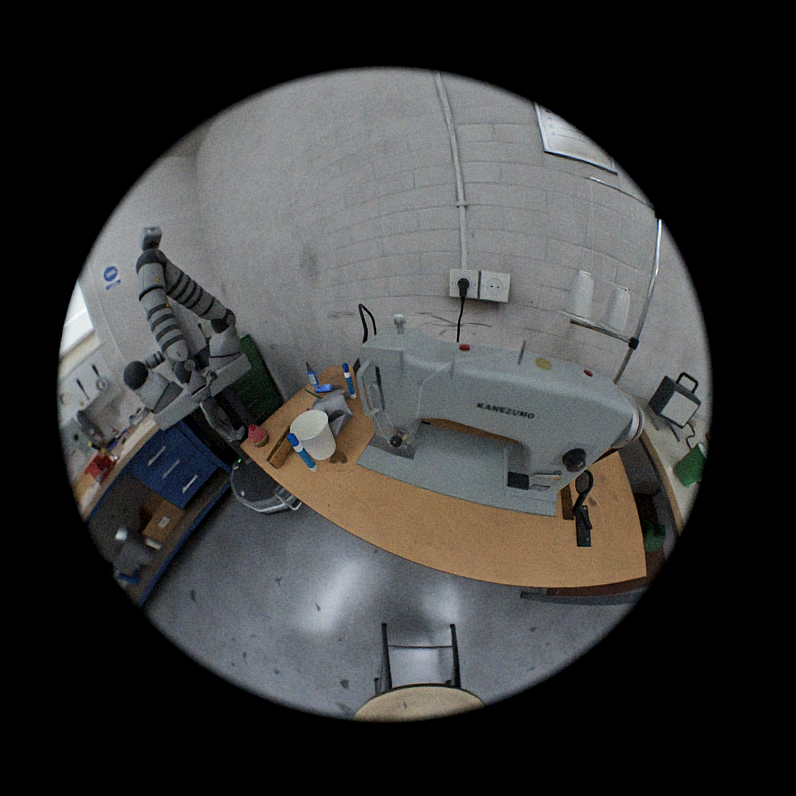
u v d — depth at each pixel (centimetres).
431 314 57.0
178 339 25.7
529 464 22.9
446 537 24.6
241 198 44.0
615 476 19.7
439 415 25.2
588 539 13.6
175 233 45.1
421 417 27.5
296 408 59.5
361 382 23.6
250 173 32.6
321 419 43.3
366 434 47.0
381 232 44.8
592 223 13.7
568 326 35.6
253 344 118.7
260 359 136.2
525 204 21.9
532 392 16.4
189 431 66.9
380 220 42.0
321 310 76.0
